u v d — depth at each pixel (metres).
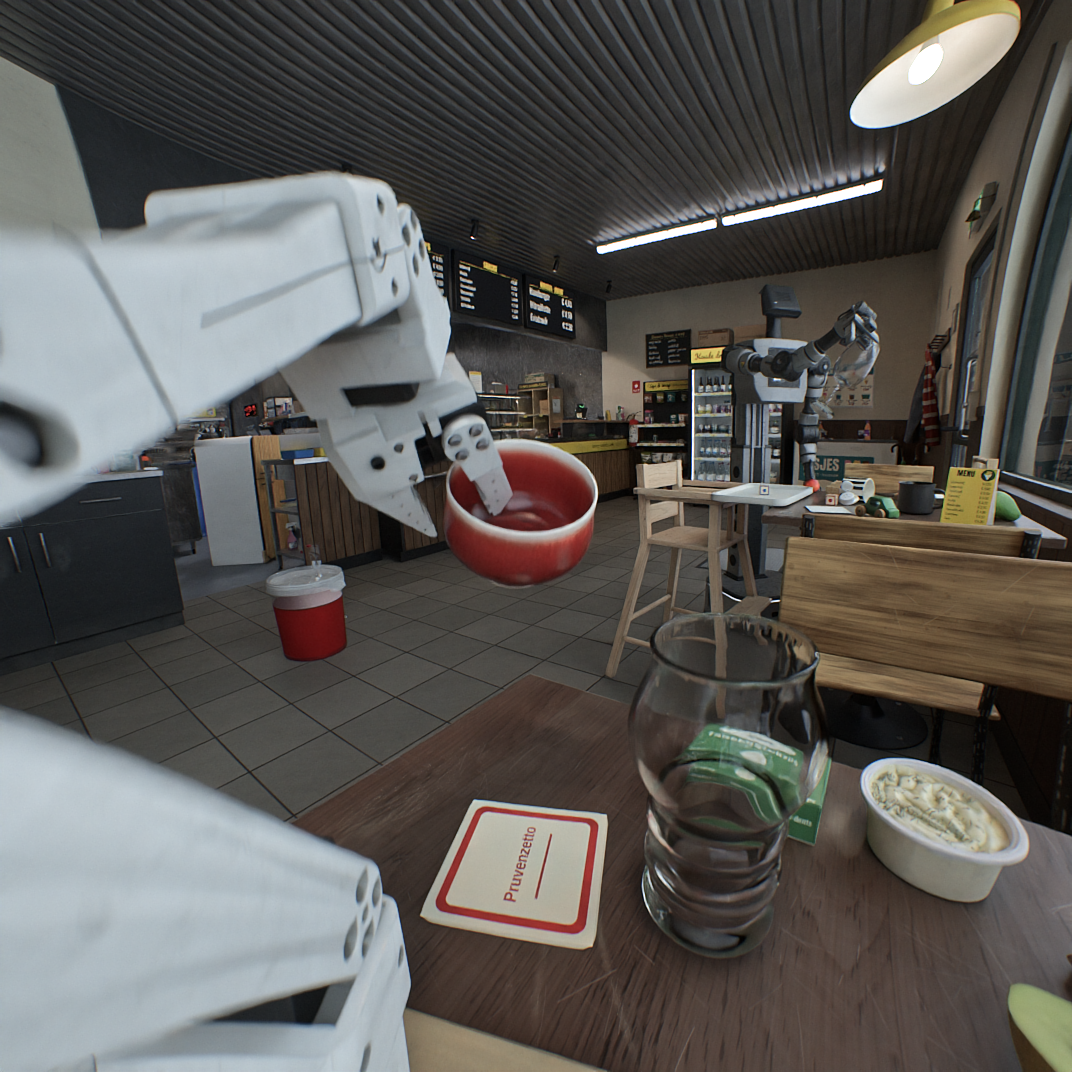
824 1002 0.191
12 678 2.035
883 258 4.964
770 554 3.813
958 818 0.242
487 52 2.155
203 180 2.815
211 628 2.598
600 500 6.867
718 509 1.668
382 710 1.790
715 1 1.953
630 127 2.788
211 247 0.060
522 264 5.335
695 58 2.246
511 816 0.306
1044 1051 0.153
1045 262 1.833
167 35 2.056
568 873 0.260
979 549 0.754
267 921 0.067
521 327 5.578
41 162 2.320
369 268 0.108
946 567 0.590
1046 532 1.040
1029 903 0.230
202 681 1.987
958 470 1.158
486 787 0.337
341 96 2.400
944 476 3.211
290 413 7.376
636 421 7.045
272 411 8.066
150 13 1.980
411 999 0.196
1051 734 1.075
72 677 2.022
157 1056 0.088
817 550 0.687
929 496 1.282
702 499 1.693
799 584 0.705
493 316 5.109
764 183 3.437
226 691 1.906
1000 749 1.366
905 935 0.215
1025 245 1.894
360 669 2.123
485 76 2.327
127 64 2.219
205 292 0.059
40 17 2.045
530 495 0.308
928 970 0.202
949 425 3.137
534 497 0.308
